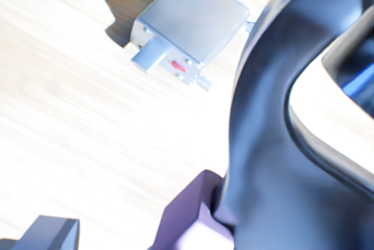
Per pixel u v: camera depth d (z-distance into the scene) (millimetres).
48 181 271
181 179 286
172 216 79
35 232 83
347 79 59
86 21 304
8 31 292
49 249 78
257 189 70
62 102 285
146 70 282
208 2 288
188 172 288
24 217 263
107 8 309
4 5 296
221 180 83
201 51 278
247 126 66
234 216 72
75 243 91
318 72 326
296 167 67
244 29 324
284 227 72
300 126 70
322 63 65
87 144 281
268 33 58
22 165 270
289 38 58
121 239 269
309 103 318
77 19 303
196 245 70
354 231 70
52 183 271
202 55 277
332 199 69
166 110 297
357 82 58
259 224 72
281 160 67
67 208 268
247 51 62
